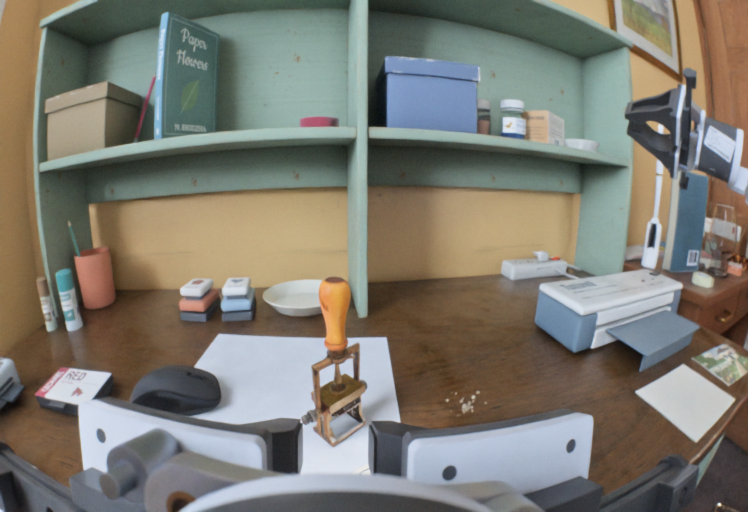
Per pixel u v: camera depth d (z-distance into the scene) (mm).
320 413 260
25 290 514
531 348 415
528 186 707
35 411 209
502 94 652
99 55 479
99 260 486
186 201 624
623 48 517
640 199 835
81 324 417
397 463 92
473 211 736
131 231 611
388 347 439
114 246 608
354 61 483
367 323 509
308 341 449
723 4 590
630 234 853
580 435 54
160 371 283
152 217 615
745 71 598
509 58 637
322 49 575
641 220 853
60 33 357
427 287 663
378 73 557
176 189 581
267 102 580
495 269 778
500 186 695
